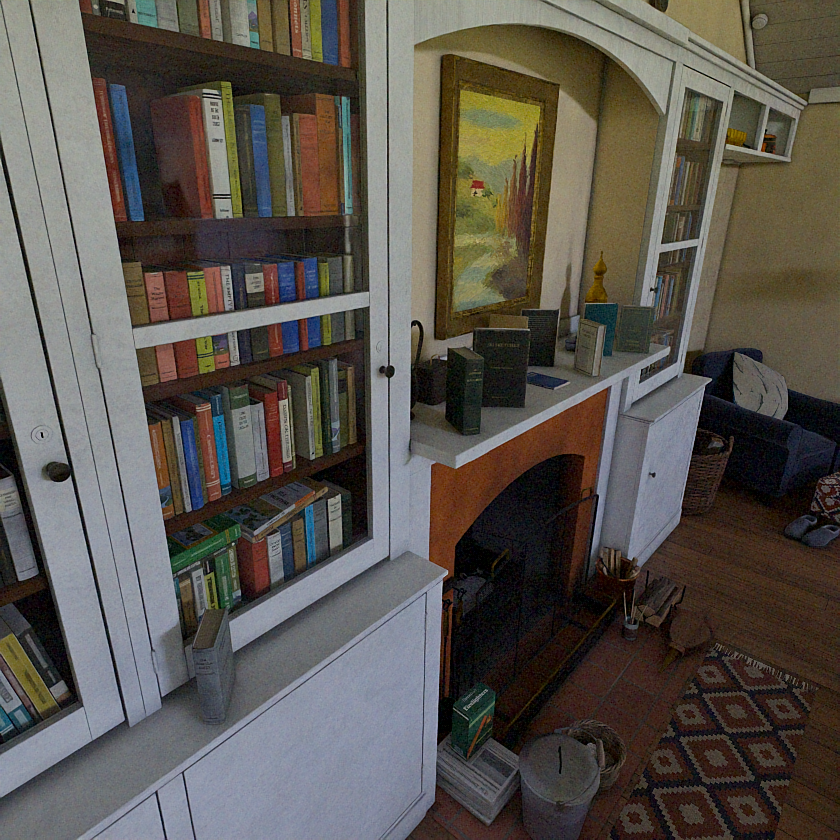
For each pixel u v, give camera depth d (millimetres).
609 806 1881
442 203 1782
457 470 1805
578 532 2733
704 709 2241
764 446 3641
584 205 2503
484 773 1868
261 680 1198
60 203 799
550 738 1818
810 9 3260
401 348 1406
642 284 2480
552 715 2203
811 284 4012
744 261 4232
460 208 1860
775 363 4278
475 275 2009
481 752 1937
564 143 2260
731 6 3261
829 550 3263
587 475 2641
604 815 1854
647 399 2854
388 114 1199
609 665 2440
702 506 3595
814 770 2016
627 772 1992
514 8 1431
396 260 1319
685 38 2120
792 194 3946
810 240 3950
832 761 2049
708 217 2912
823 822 1850
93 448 914
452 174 1761
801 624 2698
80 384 876
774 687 2346
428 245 1811
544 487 2730
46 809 945
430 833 1798
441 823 1822
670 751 2070
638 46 1956
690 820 1844
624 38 1861
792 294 4098
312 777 1357
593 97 2340
